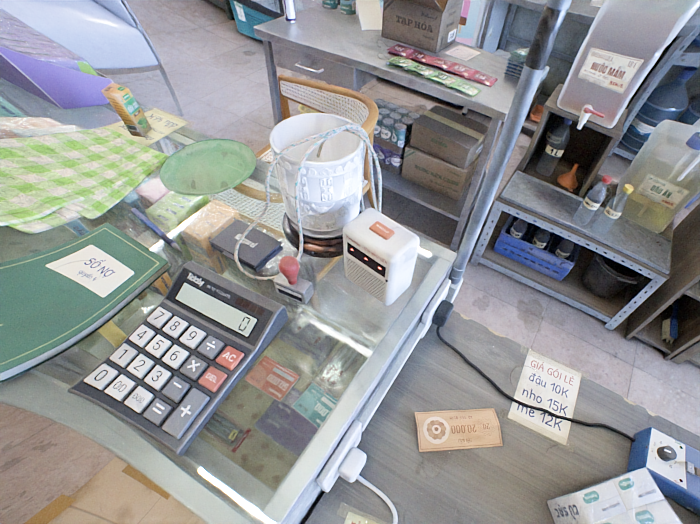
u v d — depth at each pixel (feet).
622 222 4.916
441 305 1.985
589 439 1.995
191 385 1.342
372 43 4.807
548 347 5.260
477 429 1.934
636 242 4.711
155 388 1.310
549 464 1.895
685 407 4.934
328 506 1.672
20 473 3.736
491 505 1.752
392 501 1.717
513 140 1.349
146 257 1.669
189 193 1.927
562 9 0.997
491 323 5.388
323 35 4.826
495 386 2.100
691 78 7.756
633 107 6.873
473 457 1.876
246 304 1.501
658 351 5.441
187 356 1.400
